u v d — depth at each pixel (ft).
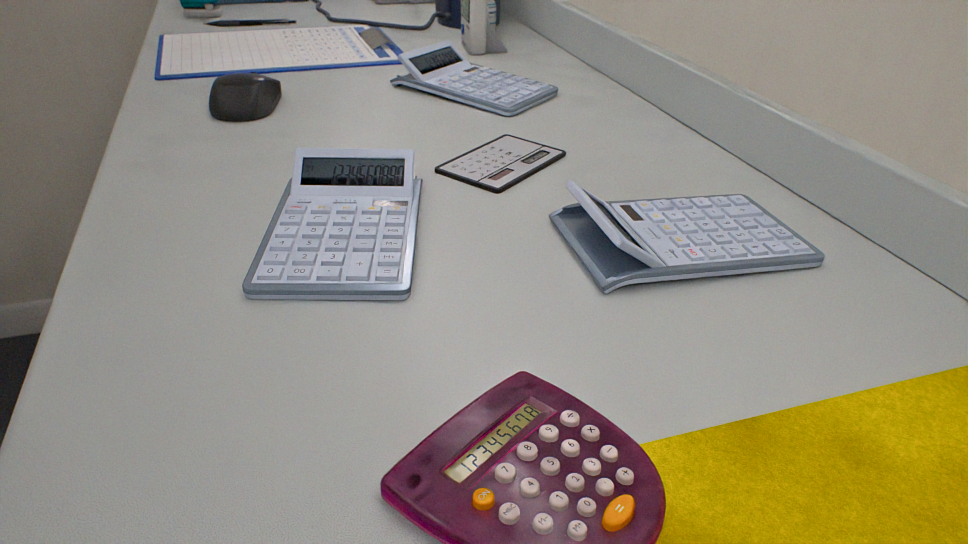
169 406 1.177
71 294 1.450
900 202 1.656
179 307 1.423
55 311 1.398
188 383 1.227
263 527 0.977
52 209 5.637
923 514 1.015
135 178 1.944
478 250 1.659
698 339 1.384
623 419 1.183
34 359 1.275
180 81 2.714
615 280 1.489
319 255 1.543
